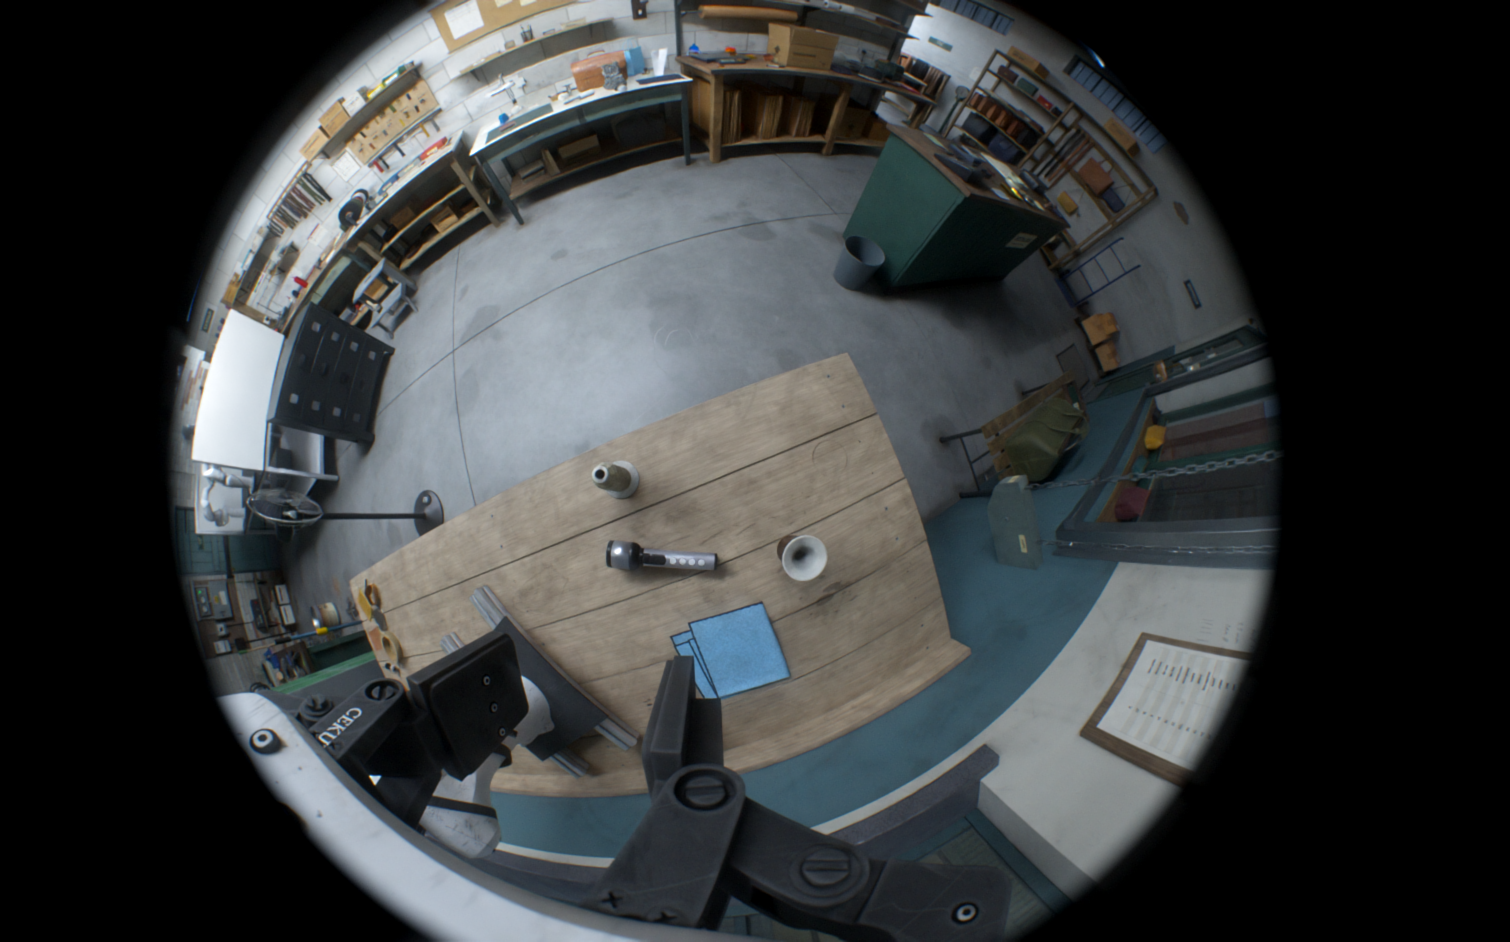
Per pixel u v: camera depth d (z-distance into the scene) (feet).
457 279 4.965
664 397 4.802
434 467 4.507
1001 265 4.644
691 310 4.985
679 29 1.951
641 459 1.870
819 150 5.830
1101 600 0.988
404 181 2.221
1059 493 2.635
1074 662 0.827
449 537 1.751
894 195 3.450
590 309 4.932
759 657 1.752
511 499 1.808
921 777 0.878
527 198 5.297
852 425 1.943
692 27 1.962
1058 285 5.913
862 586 1.837
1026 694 0.930
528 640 1.663
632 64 2.584
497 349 4.798
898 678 1.721
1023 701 0.903
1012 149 3.890
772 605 1.807
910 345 5.103
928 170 2.539
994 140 4.225
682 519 1.842
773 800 1.132
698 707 0.193
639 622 1.764
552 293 4.954
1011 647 1.353
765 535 1.850
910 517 1.896
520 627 1.699
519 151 4.116
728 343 4.938
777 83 4.213
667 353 4.882
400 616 1.629
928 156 2.313
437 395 4.656
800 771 1.314
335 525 4.127
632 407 4.767
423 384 4.666
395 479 4.422
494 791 1.260
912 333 5.139
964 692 1.290
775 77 3.973
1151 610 0.519
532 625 1.722
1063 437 2.638
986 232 3.259
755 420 1.921
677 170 5.466
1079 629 0.987
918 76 4.177
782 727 1.709
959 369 5.116
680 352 4.892
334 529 4.109
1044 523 2.375
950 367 5.106
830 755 1.361
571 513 1.818
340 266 2.397
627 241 5.133
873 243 4.389
